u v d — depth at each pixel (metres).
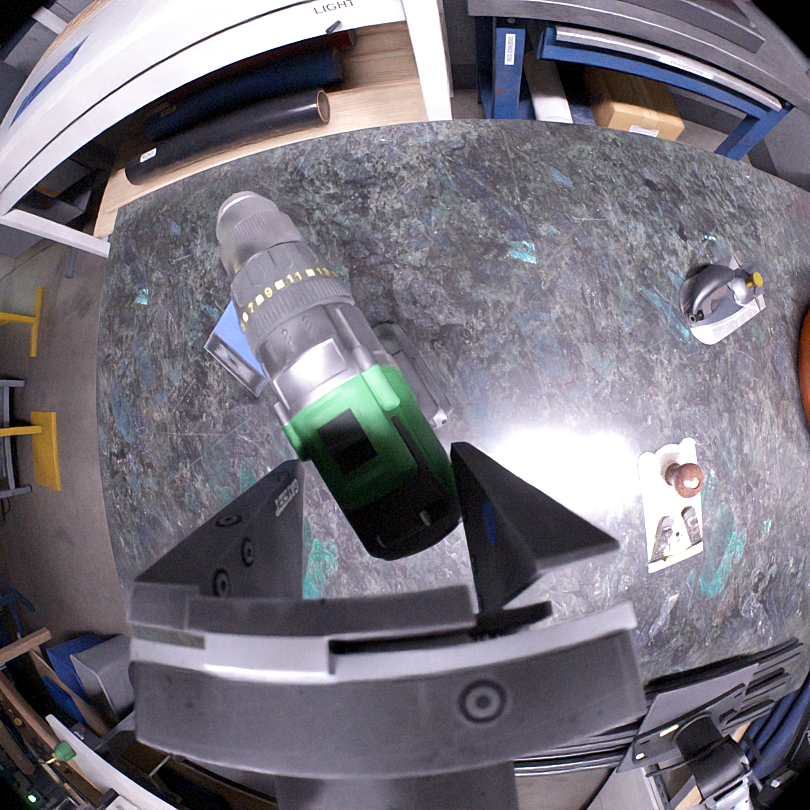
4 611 1.972
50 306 1.448
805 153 0.468
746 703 0.260
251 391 0.397
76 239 0.747
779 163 0.629
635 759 0.282
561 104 0.694
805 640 0.261
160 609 0.058
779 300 0.279
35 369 1.491
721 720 0.250
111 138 0.991
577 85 0.759
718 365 0.306
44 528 1.540
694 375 0.313
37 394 1.489
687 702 0.279
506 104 0.547
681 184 0.300
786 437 0.285
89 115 0.321
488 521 0.098
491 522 0.094
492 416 0.355
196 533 0.086
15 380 1.434
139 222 0.433
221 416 0.409
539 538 0.070
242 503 0.107
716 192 0.289
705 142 0.842
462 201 0.351
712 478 0.311
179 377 0.420
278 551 0.112
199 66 0.311
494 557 0.094
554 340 0.341
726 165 0.280
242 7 0.220
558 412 0.343
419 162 0.356
